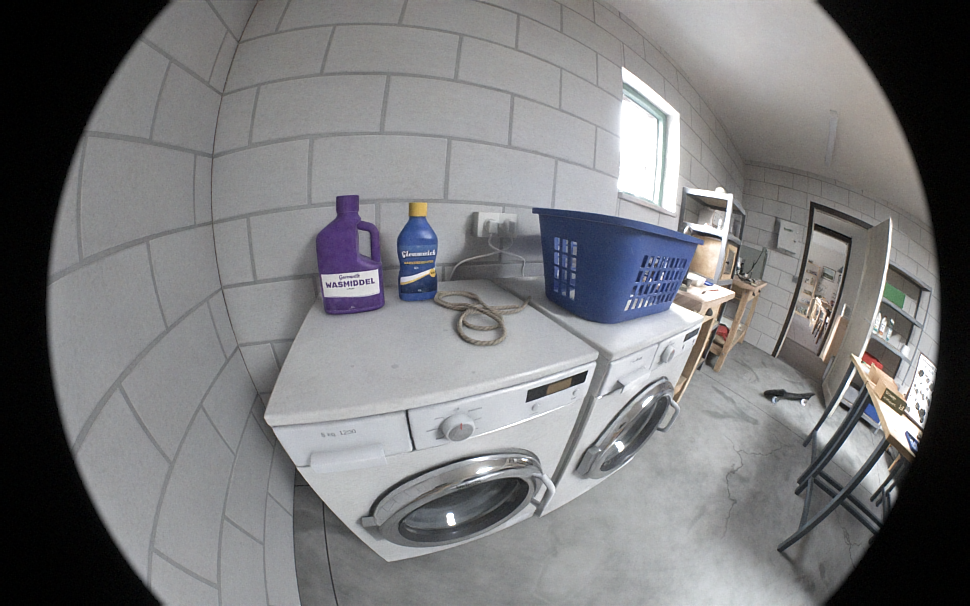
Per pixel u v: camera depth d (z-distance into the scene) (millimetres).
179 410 244
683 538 576
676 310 768
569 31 658
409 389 348
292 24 274
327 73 446
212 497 236
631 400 665
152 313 202
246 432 531
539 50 669
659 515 725
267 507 459
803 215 1375
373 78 522
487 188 841
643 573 485
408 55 525
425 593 464
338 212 488
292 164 529
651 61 870
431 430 365
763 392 1401
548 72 728
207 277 443
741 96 887
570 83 783
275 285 634
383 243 760
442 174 755
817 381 1311
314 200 607
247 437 527
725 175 1707
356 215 513
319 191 604
